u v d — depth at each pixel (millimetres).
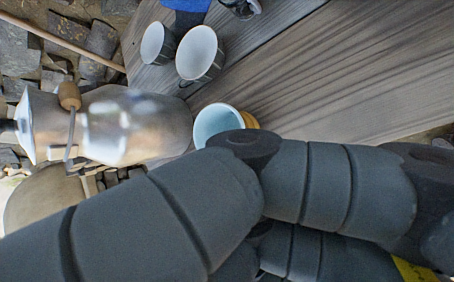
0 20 356
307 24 193
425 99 137
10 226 854
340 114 184
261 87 239
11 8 349
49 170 1112
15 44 404
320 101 196
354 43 167
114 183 1286
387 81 154
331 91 188
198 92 308
